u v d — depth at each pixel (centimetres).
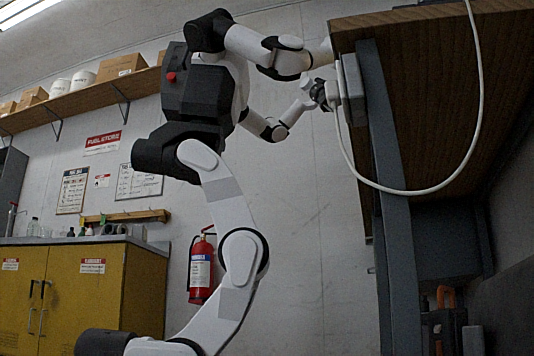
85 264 207.5
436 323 50.8
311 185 237.9
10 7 286.2
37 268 218.8
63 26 327.0
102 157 306.3
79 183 302.3
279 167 250.1
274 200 241.7
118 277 197.0
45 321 200.6
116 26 334.3
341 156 239.3
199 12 324.1
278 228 233.2
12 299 215.9
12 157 320.4
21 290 216.2
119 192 283.5
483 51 65.4
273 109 270.4
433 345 49.8
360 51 64.6
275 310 212.9
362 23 63.3
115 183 289.8
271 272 223.2
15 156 324.3
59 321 197.5
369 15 63.6
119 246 205.0
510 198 113.0
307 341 199.7
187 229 252.9
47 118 340.7
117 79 292.1
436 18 59.1
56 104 319.8
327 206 229.0
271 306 214.6
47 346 193.0
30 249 227.3
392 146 55.6
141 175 283.0
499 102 80.9
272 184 246.7
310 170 242.2
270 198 243.1
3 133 363.3
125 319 191.4
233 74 122.1
